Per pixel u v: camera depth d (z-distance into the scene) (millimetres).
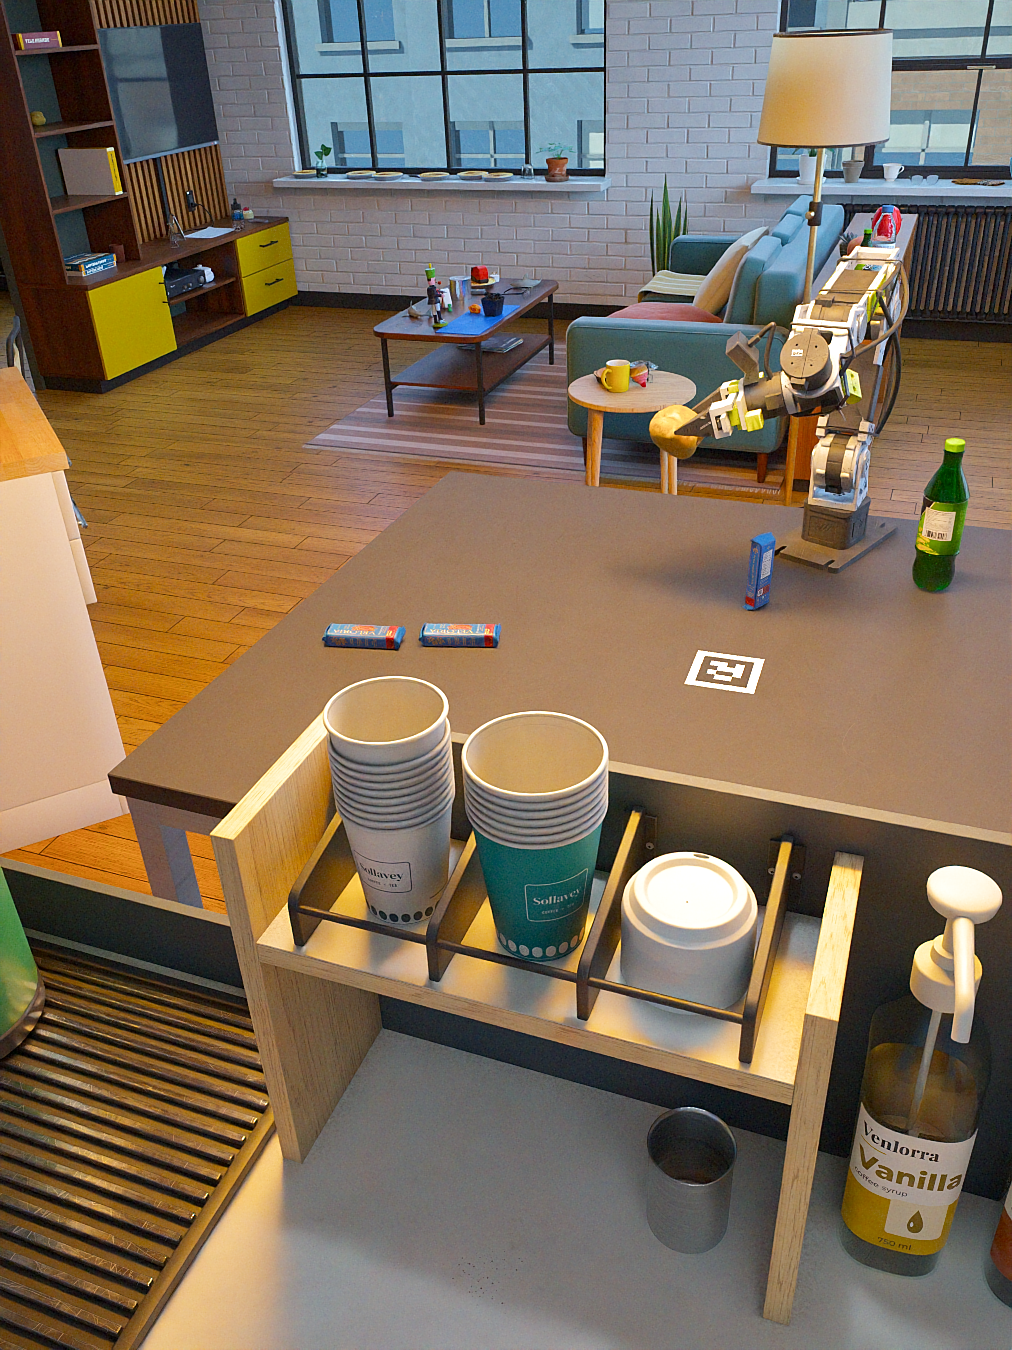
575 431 4559
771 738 1377
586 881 707
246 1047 976
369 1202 852
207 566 3994
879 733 1377
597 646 1587
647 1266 801
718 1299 778
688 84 5936
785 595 1696
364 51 6531
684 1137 828
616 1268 800
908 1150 715
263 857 752
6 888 959
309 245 7167
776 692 1465
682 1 5760
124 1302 781
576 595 1724
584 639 1606
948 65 5559
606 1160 874
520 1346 757
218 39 6712
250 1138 888
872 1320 762
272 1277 805
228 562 4015
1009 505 4172
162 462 4933
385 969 733
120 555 4104
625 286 6593
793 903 760
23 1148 898
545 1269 802
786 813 725
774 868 746
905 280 1575
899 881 720
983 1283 781
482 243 6760
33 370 5915
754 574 1628
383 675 1542
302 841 801
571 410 4520
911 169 5840
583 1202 845
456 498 2077
